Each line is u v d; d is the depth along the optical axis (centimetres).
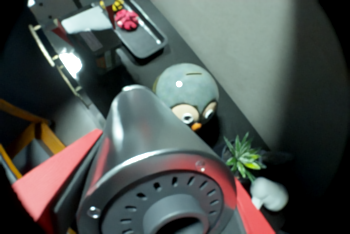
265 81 36.3
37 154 72.9
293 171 45.4
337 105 25.8
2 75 100.2
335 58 22.1
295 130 37.2
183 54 45.2
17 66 106.1
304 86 29.7
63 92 113.4
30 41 113.7
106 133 5.4
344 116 25.4
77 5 22.8
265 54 32.5
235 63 39.9
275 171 44.8
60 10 22.2
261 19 28.7
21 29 112.9
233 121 44.5
